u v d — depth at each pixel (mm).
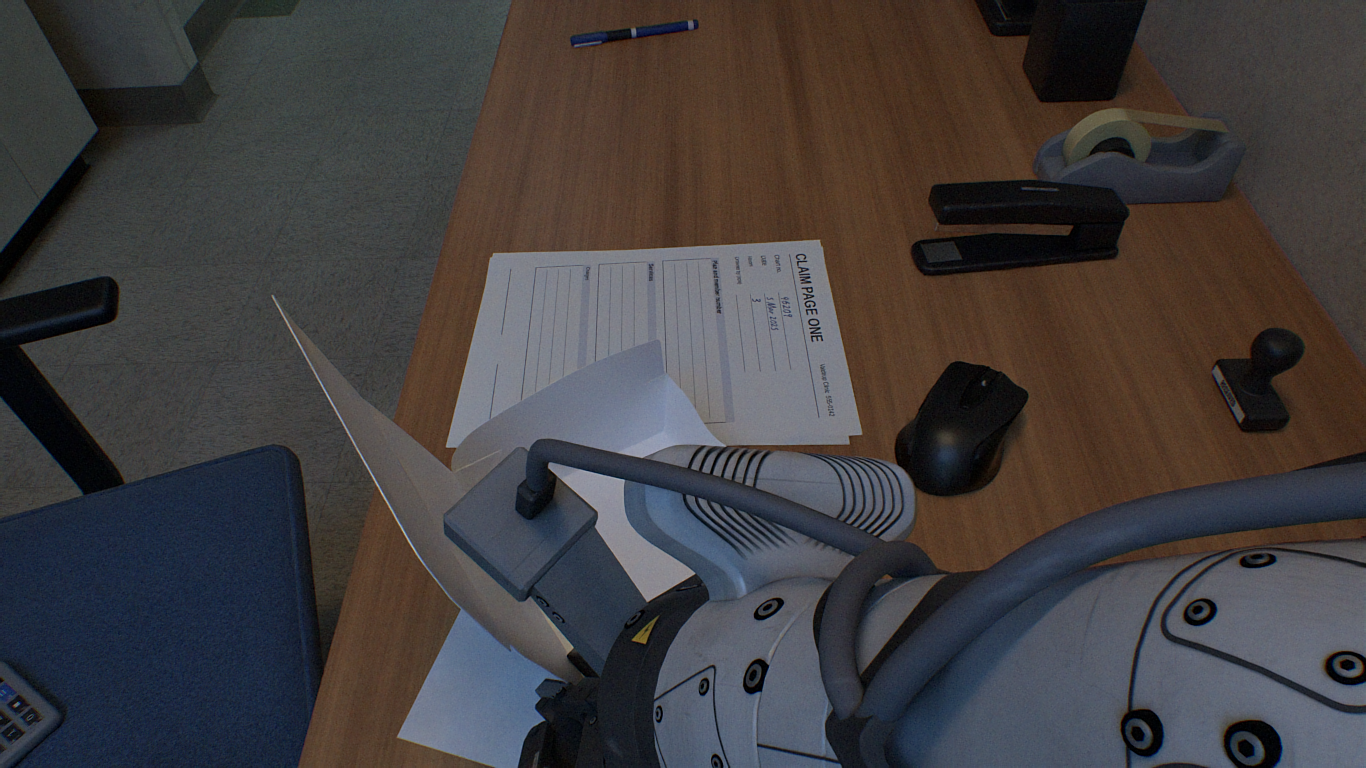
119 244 2075
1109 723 107
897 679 140
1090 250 743
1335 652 90
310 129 2369
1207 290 716
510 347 709
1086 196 717
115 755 791
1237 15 803
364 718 515
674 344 702
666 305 732
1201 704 96
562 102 956
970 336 695
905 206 807
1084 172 769
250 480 996
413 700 521
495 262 780
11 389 933
